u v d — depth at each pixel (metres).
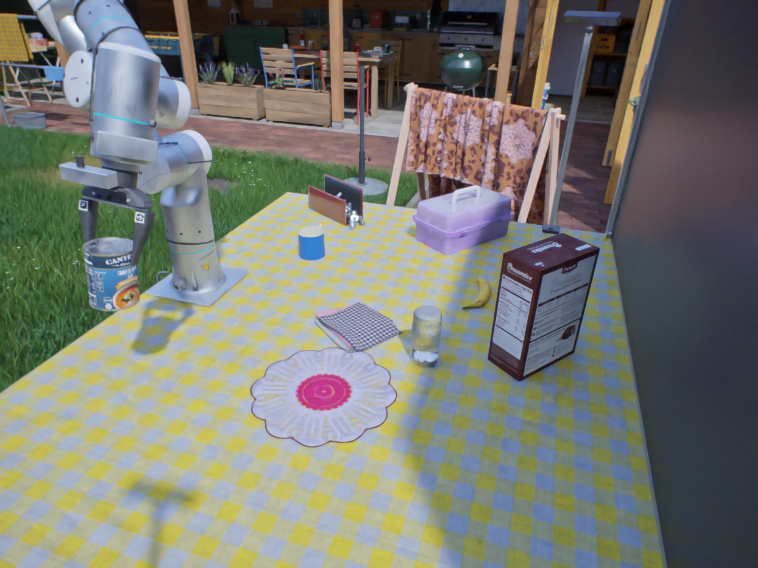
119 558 0.797
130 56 0.860
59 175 4.587
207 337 1.303
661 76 1.483
